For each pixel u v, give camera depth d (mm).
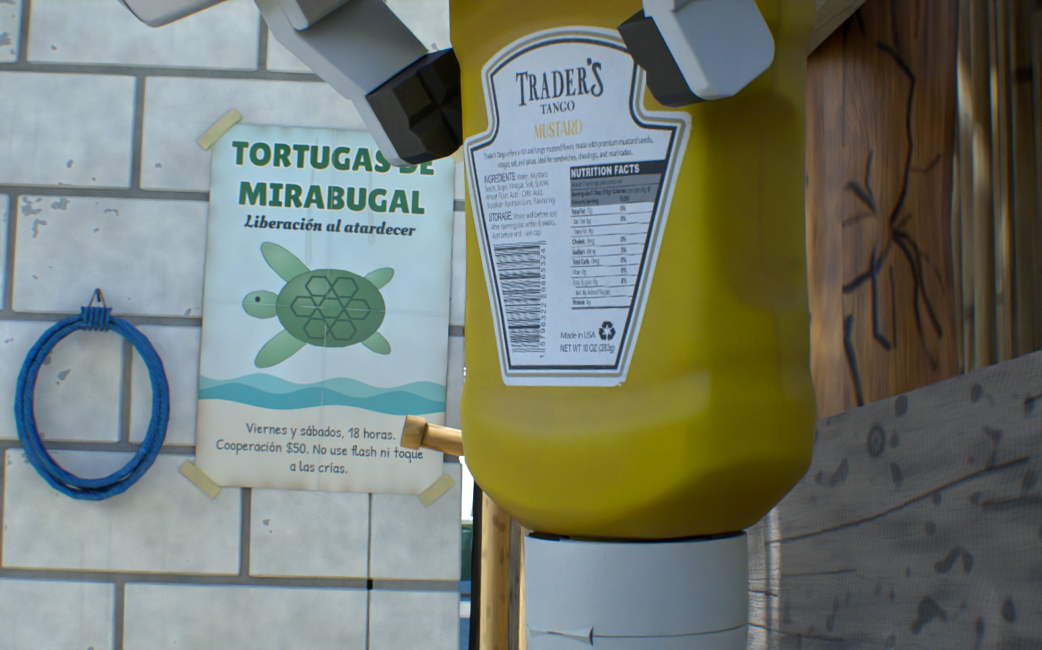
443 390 3421
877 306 1055
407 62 415
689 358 361
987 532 741
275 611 3340
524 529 1718
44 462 3260
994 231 1180
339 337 3411
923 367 1051
